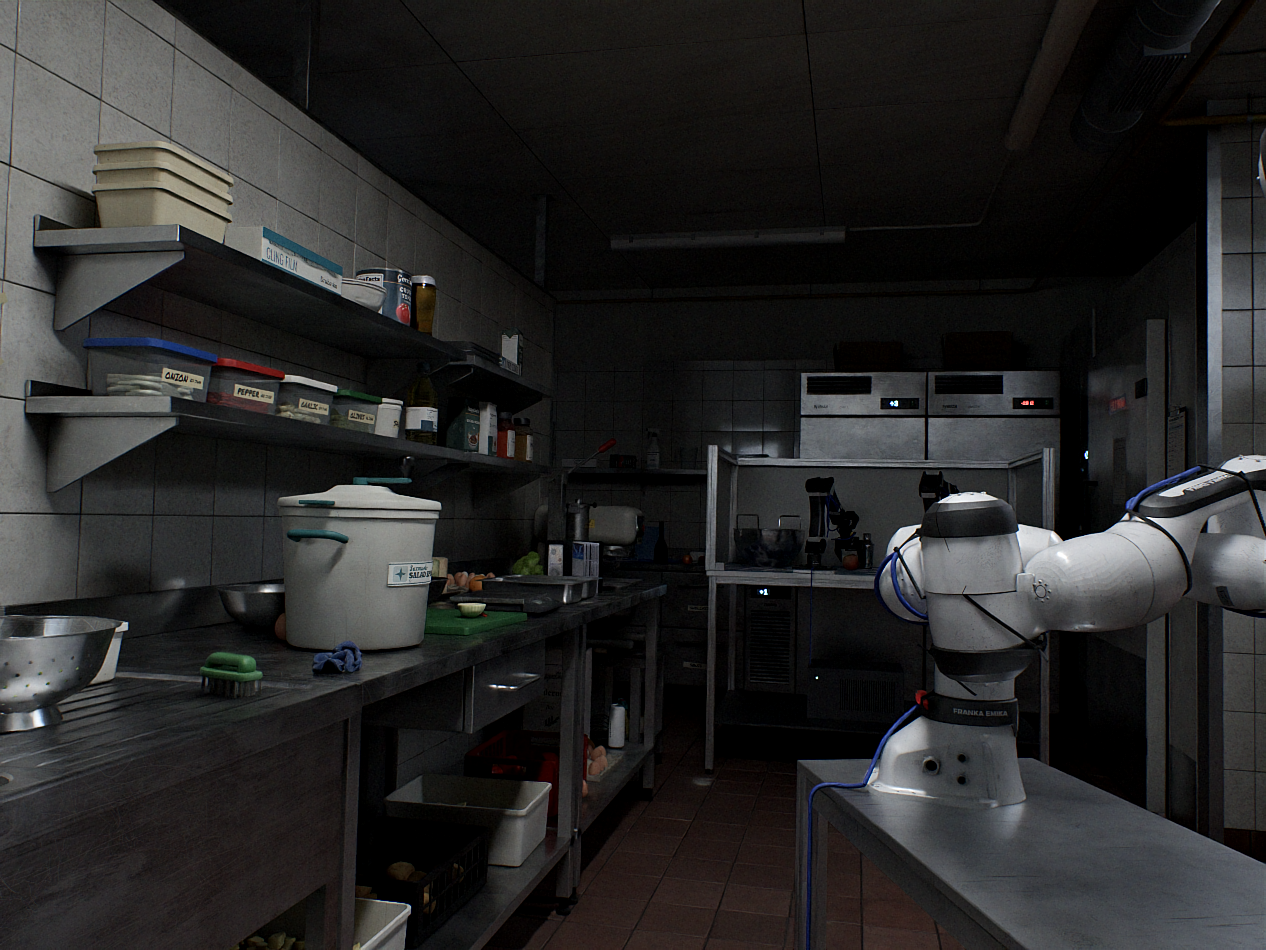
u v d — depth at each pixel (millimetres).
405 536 1919
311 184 2701
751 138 4065
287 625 1935
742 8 3034
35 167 1796
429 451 2754
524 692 2374
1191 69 3180
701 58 3370
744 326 6603
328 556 1868
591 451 6789
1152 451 4003
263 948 1911
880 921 2852
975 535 1094
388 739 3069
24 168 1772
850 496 5301
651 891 3040
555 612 2773
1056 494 5377
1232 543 1159
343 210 2870
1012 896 1034
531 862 2634
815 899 1568
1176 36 2678
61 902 978
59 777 973
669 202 4912
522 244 5736
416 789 2874
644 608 5935
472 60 3430
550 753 3342
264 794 1314
